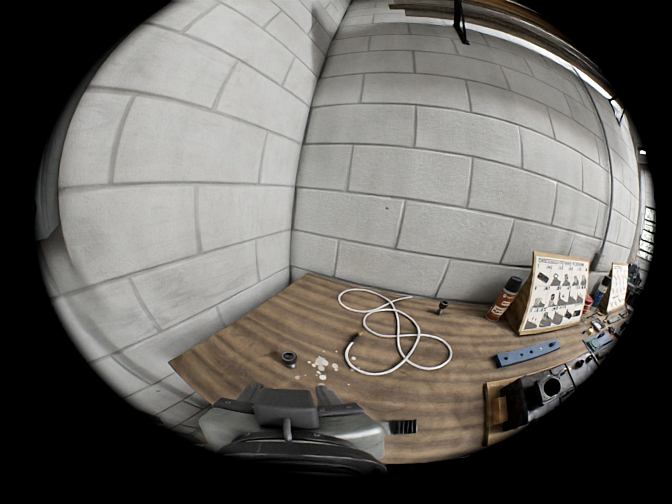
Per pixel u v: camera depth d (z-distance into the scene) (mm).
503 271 452
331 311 458
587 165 214
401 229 567
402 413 106
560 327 165
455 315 430
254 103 362
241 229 461
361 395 165
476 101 391
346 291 577
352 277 654
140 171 166
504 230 442
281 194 605
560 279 265
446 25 266
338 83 546
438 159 491
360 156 574
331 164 613
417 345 314
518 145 371
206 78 196
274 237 614
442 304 432
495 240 457
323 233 664
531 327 239
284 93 443
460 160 466
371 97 519
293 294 521
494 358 197
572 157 258
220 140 321
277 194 584
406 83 463
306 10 221
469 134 436
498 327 320
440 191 506
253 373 185
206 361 169
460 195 485
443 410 89
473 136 432
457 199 490
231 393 112
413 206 543
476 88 373
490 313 378
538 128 312
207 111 254
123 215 147
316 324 390
